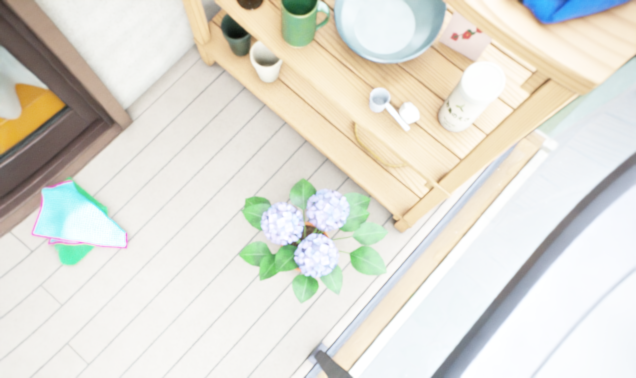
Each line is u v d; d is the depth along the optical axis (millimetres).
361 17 888
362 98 863
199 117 1237
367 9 891
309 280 923
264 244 944
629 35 478
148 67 1195
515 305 282
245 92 1254
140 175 1201
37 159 1169
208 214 1182
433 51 885
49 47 912
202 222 1177
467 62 881
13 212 1176
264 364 1105
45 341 1111
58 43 904
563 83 487
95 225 1136
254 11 898
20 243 1159
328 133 1129
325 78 871
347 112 863
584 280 284
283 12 807
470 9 494
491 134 616
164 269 1150
